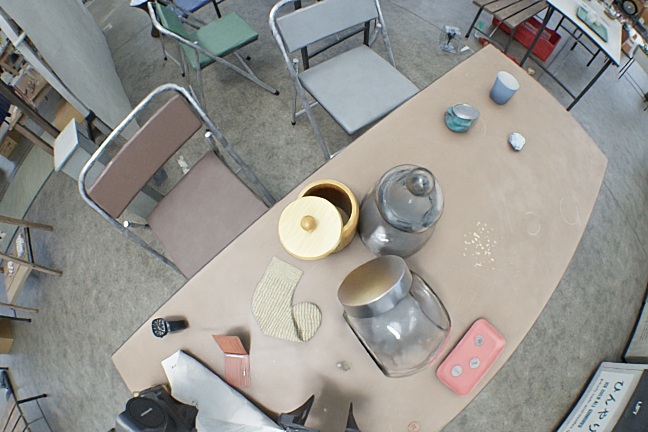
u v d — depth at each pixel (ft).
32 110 1.916
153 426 0.695
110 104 3.477
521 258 1.719
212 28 3.870
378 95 3.193
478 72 2.268
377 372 1.547
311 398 1.332
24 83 2.997
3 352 3.023
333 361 1.580
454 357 1.537
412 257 1.763
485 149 1.993
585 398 2.679
